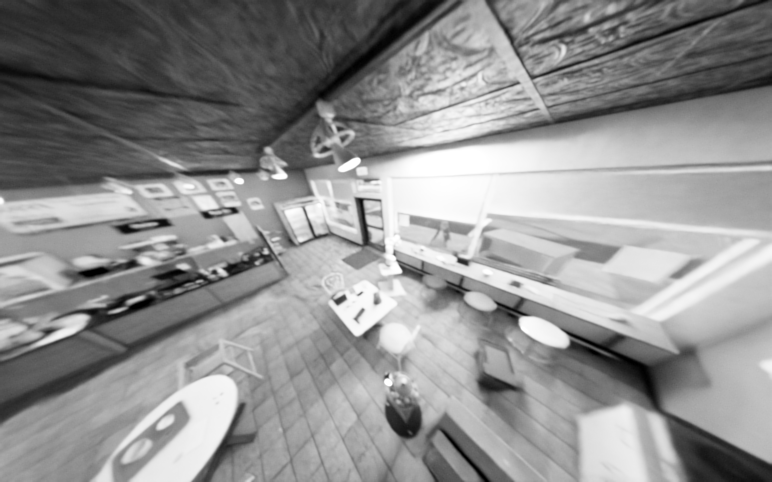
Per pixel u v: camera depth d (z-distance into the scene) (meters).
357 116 0.729
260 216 5.095
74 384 2.059
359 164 3.366
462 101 0.664
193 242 4.273
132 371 2.145
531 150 1.544
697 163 1.103
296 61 0.343
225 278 2.980
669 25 0.343
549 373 1.741
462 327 2.308
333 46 0.315
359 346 2.187
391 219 3.542
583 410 1.471
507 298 2.429
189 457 1.050
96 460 1.450
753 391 1.032
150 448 1.101
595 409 1.470
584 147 1.326
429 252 2.956
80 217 3.076
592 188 1.442
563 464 1.226
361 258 4.376
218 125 0.679
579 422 1.400
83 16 0.221
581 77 0.549
